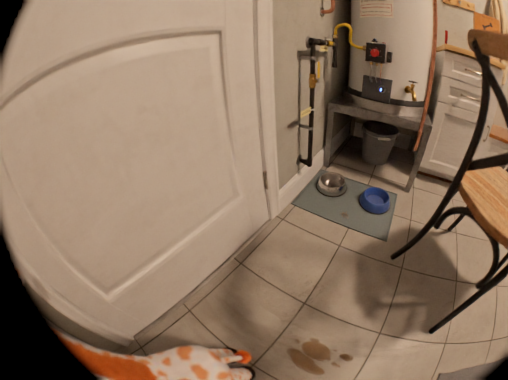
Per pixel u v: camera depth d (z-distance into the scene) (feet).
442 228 2.393
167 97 1.176
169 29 0.995
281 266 2.179
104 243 0.805
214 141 1.685
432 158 3.334
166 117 1.212
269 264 2.203
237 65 1.656
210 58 1.398
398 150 4.909
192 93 1.356
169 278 1.385
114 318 0.654
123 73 0.827
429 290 1.515
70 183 0.584
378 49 2.546
